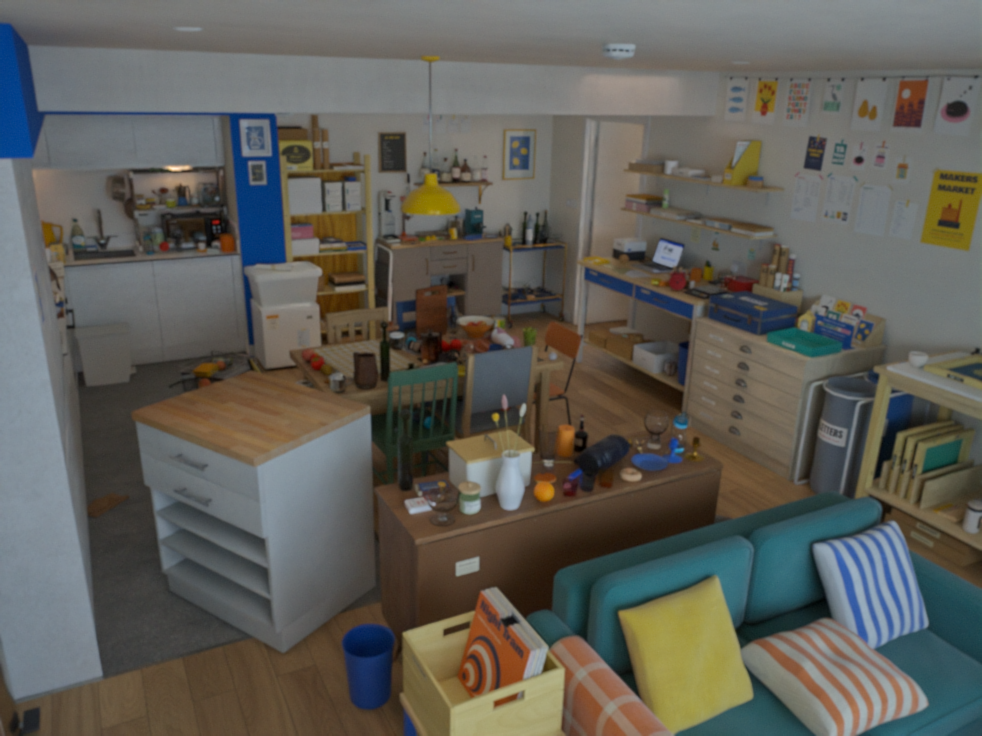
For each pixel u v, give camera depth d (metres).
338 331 4.924
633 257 6.634
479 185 7.526
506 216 7.989
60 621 3.007
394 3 1.569
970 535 3.922
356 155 7.053
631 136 7.559
